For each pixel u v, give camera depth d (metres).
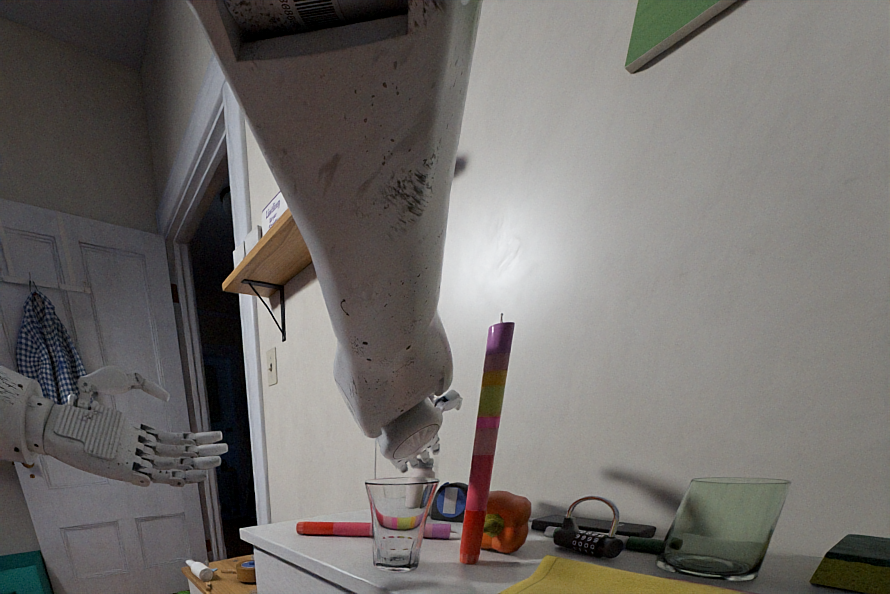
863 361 0.373
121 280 1.952
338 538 0.587
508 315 0.643
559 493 0.636
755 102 0.393
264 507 1.630
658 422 0.511
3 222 1.664
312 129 0.143
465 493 0.634
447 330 0.745
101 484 2.175
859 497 0.392
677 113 0.439
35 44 1.626
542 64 0.533
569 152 0.529
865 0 0.335
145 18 1.591
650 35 0.431
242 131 1.175
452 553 0.481
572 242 0.548
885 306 0.357
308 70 0.126
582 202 0.529
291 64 0.126
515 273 0.620
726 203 0.423
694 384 0.475
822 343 0.391
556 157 0.542
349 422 1.058
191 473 0.392
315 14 0.119
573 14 0.495
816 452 0.408
